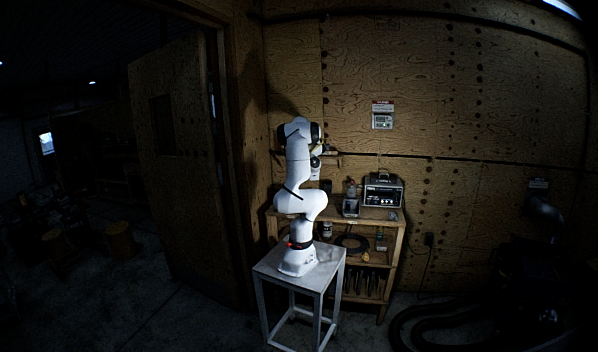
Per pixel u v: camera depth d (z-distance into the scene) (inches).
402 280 71.98
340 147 65.95
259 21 59.53
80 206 96.39
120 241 96.71
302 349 57.62
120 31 152.28
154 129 65.42
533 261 43.33
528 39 35.65
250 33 55.31
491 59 42.98
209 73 267.57
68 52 154.97
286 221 79.75
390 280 56.37
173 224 74.52
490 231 56.26
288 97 66.32
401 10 46.96
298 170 40.77
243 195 59.12
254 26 56.99
